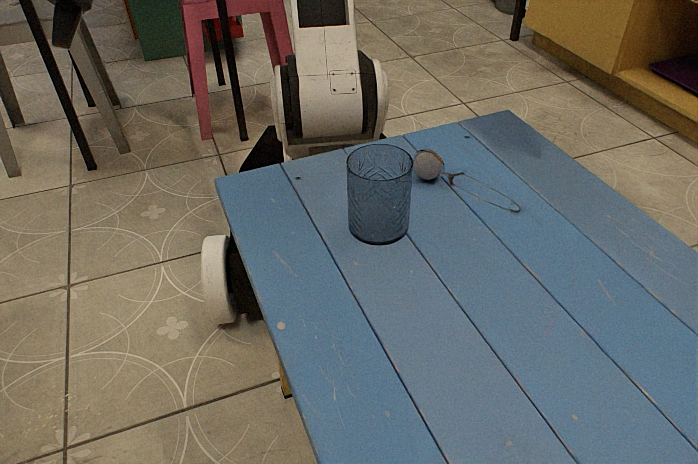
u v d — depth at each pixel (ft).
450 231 2.334
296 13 2.919
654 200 5.221
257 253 2.252
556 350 1.859
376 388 1.760
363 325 1.956
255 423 3.552
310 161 2.760
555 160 2.724
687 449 1.591
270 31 6.821
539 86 7.051
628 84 6.625
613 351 1.852
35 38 4.855
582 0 6.694
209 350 3.991
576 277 2.115
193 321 4.202
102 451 3.427
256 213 2.452
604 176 5.531
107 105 5.685
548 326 1.937
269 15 6.680
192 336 4.092
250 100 6.915
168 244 4.878
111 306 4.335
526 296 2.046
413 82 7.207
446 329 1.935
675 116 6.123
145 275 4.590
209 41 7.500
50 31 5.139
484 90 7.000
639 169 5.612
